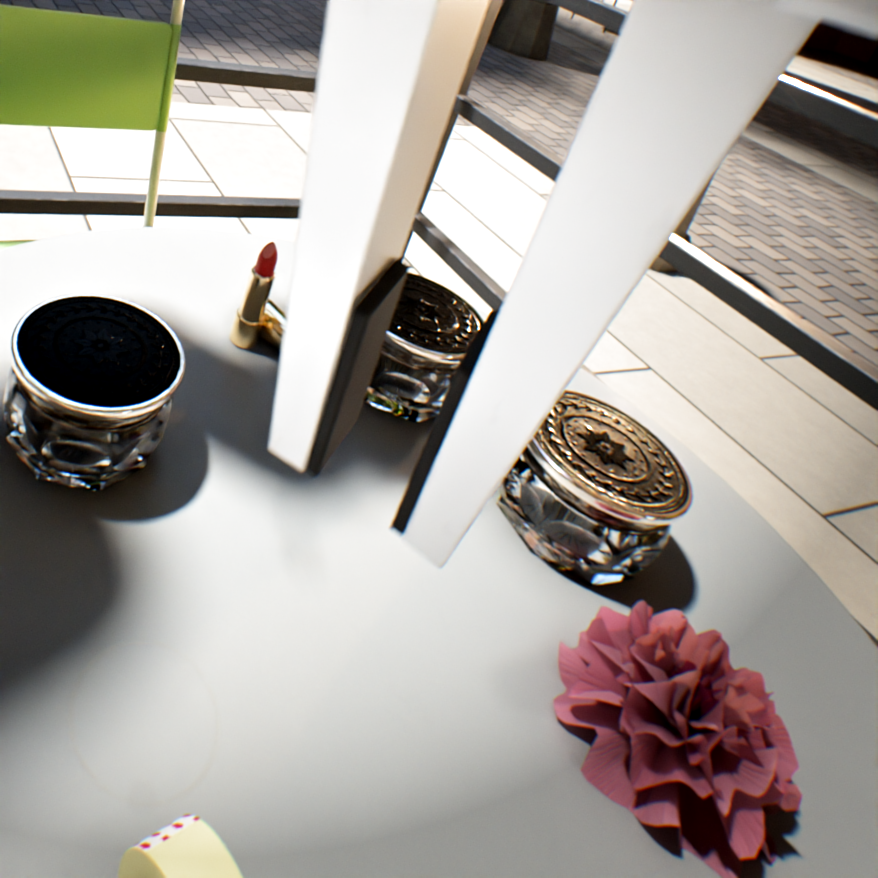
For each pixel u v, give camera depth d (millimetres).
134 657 327
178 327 531
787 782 310
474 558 415
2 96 1036
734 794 314
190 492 410
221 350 520
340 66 84
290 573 380
